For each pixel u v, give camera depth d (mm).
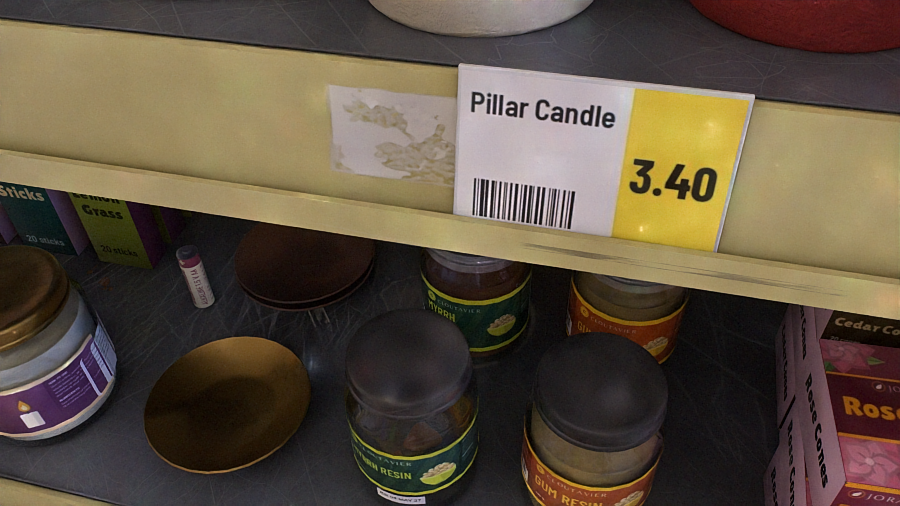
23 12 217
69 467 453
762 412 468
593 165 180
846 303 179
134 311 542
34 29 201
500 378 492
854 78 181
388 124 190
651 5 210
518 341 513
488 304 459
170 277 565
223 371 493
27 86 211
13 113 217
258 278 539
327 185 204
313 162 201
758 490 432
